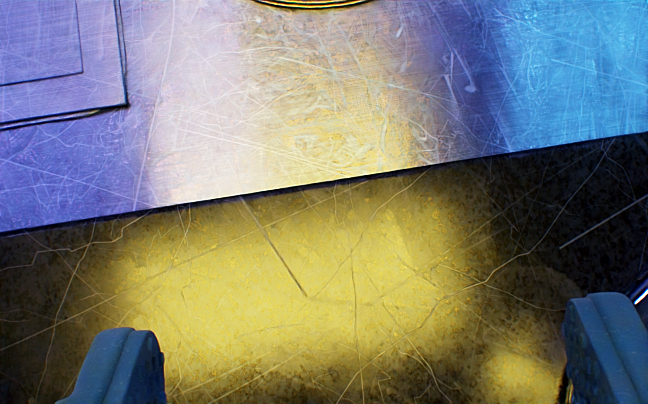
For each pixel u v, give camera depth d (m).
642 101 0.565
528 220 0.401
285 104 0.572
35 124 0.574
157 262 0.403
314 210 0.405
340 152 0.564
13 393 0.394
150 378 0.162
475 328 0.393
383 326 0.394
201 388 0.392
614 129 0.562
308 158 0.564
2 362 0.396
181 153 0.568
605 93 0.566
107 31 0.579
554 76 0.570
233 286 0.400
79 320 0.399
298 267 0.400
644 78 0.567
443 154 0.562
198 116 0.572
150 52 0.581
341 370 0.391
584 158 0.406
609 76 0.568
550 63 0.571
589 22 0.576
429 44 0.576
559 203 0.402
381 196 0.405
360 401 0.388
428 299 0.396
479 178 0.406
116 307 0.400
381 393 0.389
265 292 0.399
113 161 0.568
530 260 0.398
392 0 0.583
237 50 0.580
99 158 0.569
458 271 0.398
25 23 0.580
